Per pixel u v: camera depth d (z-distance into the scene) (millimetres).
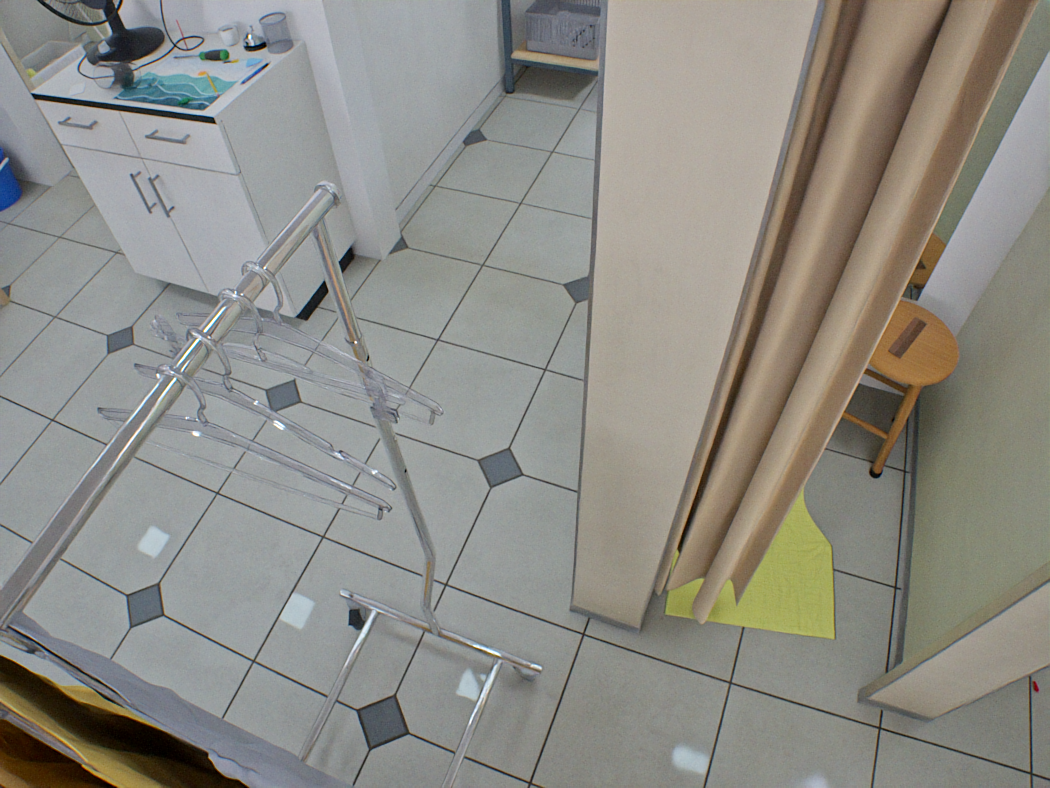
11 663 694
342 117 2171
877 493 1989
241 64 1905
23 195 3121
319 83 2090
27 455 2169
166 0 2020
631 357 943
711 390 933
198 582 1888
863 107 633
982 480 1494
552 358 2345
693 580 1734
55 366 2411
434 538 1961
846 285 810
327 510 2023
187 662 1747
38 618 1818
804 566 1859
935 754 1539
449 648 1767
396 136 2583
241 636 1792
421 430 2186
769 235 785
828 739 1583
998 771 1503
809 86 631
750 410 1062
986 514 1424
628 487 1213
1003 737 1549
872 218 734
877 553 1874
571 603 1778
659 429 1047
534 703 1676
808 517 1948
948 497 1673
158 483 2092
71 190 3113
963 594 1420
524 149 3093
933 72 586
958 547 1522
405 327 2453
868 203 822
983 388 1630
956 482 1648
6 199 3032
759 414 1120
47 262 2787
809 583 1828
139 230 2312
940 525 1673
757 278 841
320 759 1599
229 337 2459
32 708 570
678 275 799
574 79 3477
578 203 2842
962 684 1357
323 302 2546
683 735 1612
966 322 1869
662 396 983
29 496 2070
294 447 2161
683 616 1792
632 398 1012
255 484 2083
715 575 1472
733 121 624
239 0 1933
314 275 2420
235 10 1967
